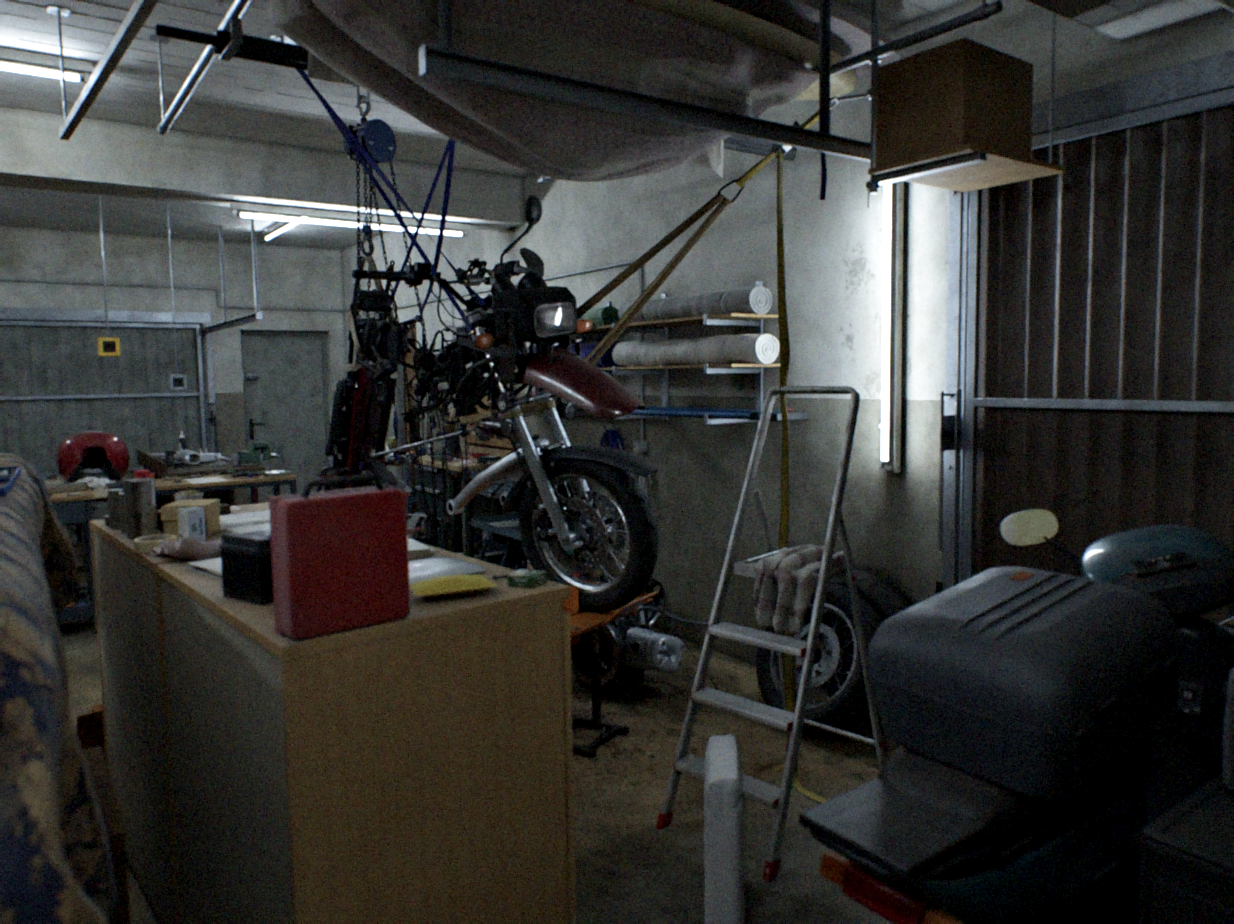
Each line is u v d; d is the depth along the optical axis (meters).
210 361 8.636
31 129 4.425
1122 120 2.817
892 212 3.537
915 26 3.454
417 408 3.747
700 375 4.648
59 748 0.924
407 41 2.100
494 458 6.311
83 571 5.663
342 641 1.501
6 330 7.674
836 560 2.900
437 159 5.539
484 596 1.743
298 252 9.064
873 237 3.680
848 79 3.209
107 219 7.410
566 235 5.653
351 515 1.510
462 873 1.685
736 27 2.719
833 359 3.897
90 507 5.125
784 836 2.803
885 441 3.588
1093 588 1.667
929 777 1.552
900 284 3.555
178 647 1.998
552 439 5.956
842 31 3.066
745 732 3.619
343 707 1.509
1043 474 3.143
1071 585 1.693
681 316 4.447
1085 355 2.996
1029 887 1.473
